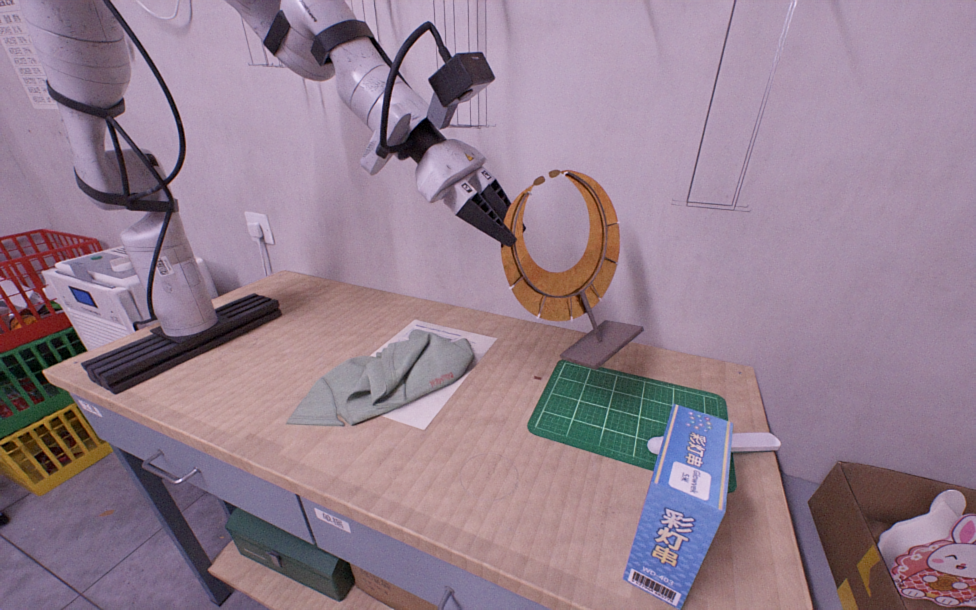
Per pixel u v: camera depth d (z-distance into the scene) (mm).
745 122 621
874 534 729
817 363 739
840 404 756
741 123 623
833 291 677
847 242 639
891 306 655
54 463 1496
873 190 599
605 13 627
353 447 592
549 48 677
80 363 768
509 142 774
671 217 723
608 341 609
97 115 551
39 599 1181
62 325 1445
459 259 941
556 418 645
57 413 1473
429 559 495
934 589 615
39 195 1566
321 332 879
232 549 1157
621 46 638
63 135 1326
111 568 1260
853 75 552
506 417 651
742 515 501
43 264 1367
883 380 709
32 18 475
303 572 1028
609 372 756
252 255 1228
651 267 777
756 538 475
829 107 576
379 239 1007
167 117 1101
